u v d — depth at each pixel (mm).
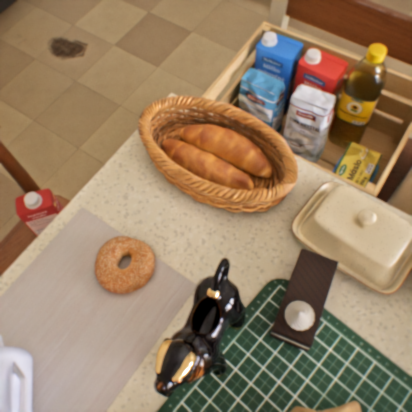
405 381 561
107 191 731
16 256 1018
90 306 640
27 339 624
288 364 581
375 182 1022
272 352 590
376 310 609
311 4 1062
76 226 703
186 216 699
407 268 615
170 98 732
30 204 900
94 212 714
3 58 1996
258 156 693
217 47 1931
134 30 2021
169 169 671
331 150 1072
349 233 605
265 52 985
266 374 577
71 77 1909
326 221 615
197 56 1914
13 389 525
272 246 664
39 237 700
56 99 1855
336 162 1055
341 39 1900
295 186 710
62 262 676
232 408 561
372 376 567
